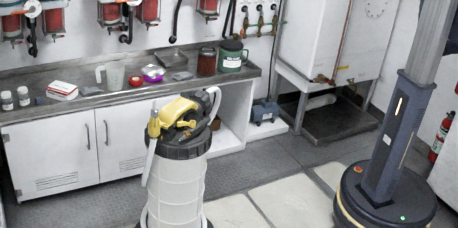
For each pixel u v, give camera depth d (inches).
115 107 81.50
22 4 71.59
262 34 108.87
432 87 66.27
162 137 65.47
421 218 76.49
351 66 113.13
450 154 90.34
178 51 98.50
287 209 90.51
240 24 106.20
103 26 81.98
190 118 69.86
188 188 70.39
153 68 89.41
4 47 78.98
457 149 88.46
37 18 79.88
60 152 79.94
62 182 83.80
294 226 86.34
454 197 90.62
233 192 93.48
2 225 62.57
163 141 65.61
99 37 89.09
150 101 85.00
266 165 102.92
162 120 64.82
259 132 111.13
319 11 98.60
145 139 67.90
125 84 84.88
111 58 92.89
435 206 79.81
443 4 59.40
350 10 102.23
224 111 111.59
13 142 73.51
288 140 112.95
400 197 81.41
